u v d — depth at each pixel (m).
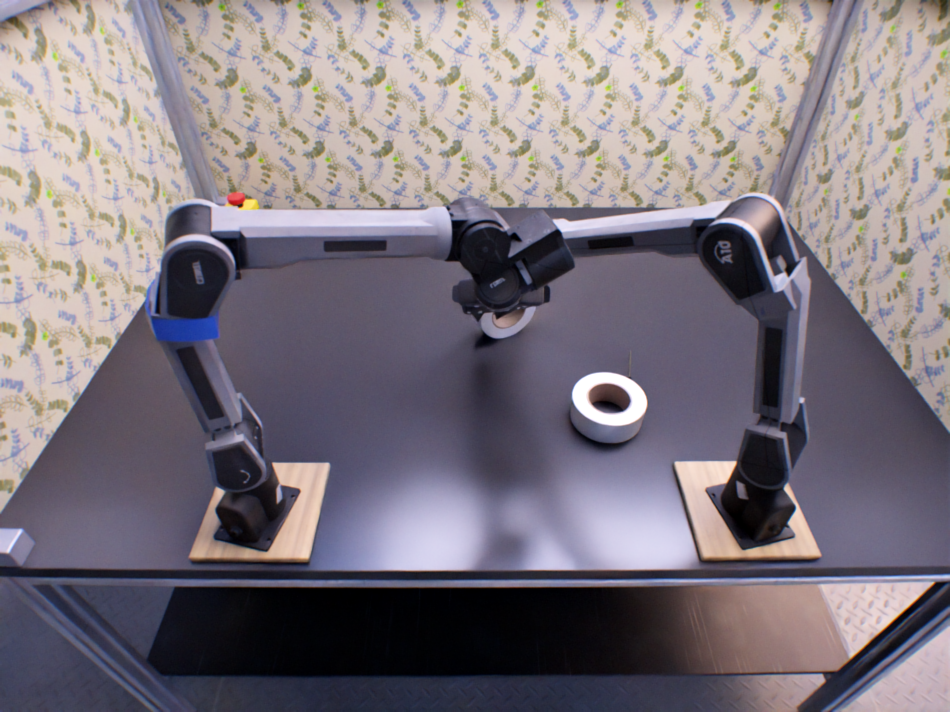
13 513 0.817
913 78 0.993
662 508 0.823
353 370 1.033
